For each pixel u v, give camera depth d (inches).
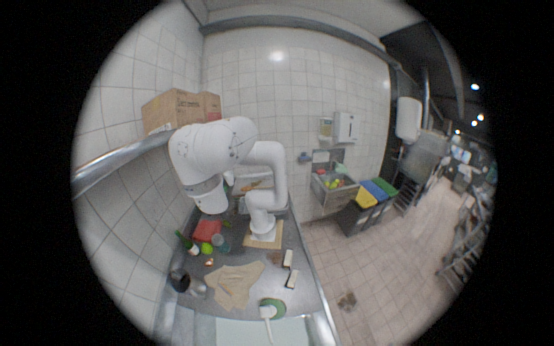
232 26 14.78
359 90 35.84
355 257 41.80
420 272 16.63
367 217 46.48
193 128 4.73
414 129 31.98
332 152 47.99
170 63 9.43
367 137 47.60
